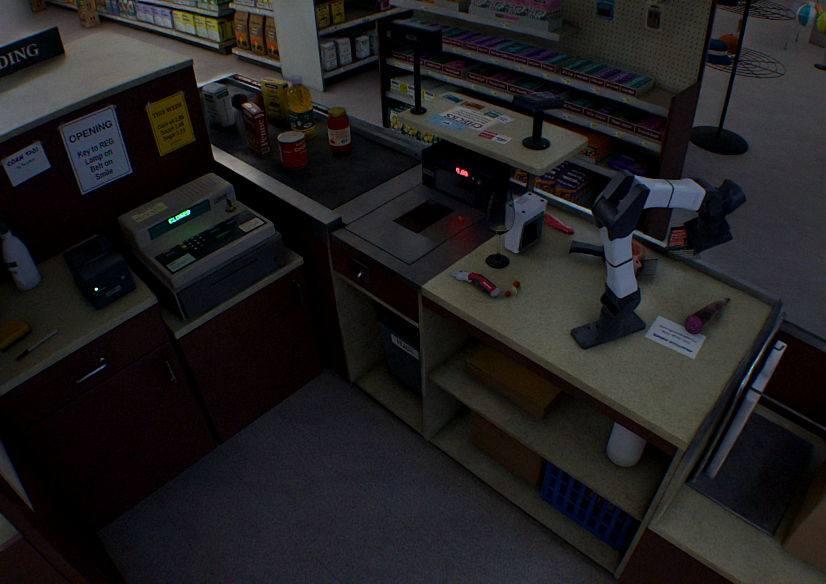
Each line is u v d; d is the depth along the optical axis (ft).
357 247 6.041
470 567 6.233
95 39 7.702
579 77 9.445
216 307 6.238
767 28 22.587
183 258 6.038
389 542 6.501
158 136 6.610
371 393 7.725
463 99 7.117
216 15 19.345
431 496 6.950
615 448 5.311
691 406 4.327
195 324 6.106
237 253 6.282
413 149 7.482
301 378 7.831
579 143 6.141
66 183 6.002
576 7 9.596
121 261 5.404
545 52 10.263
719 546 4.591
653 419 4.258
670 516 4.860
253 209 7.403
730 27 22.318
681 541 4.666
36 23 29.353
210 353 6.456
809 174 12.692
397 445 7.539
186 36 21.285
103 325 5.269
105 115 6.010
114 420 5.816
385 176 7.142
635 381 4.552
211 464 7.348
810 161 13.196
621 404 4.388
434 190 6.851
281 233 7.150
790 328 5.124
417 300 5.726
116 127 6.170
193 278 5.990
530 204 5.654
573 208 6.350
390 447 7.518
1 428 4.526
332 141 7.586
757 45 20.503
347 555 6.384
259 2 17.470
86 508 5.962
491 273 5.648
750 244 10.602
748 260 10.228
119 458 6.061
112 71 6.382
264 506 6.879
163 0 21.971
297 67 17.112
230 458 7.420
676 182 4.183
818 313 9.068
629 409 4.350
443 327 6.189
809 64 19.075
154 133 6.555
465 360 6.522
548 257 5.812
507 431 5.794
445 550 6.404
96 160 6.159
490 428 6.598
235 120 8.684
